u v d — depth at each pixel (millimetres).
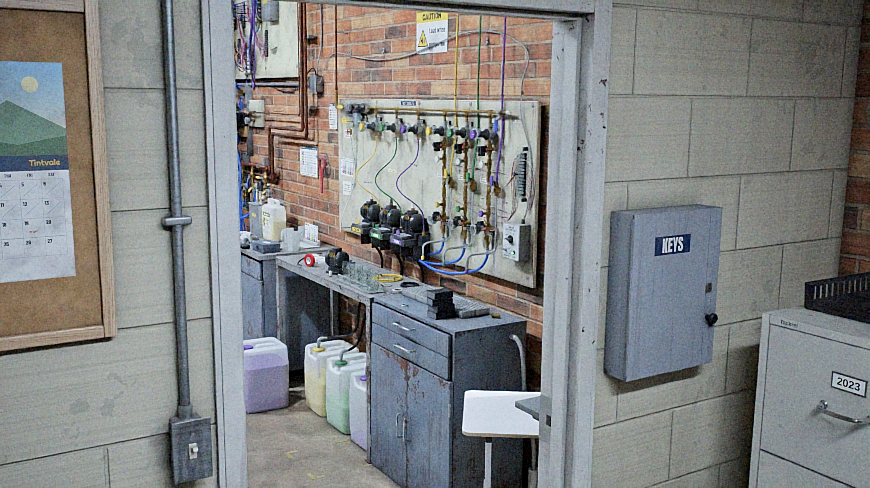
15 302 1355
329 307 5530
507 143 3811
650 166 2071
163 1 1400
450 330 3583
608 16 1912
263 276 5261
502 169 3859
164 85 1439
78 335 1406
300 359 5478
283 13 5839
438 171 4322
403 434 3895
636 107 2016
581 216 1985
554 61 2019
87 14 1338
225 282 1537
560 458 2106
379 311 4074
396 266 4877
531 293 3830
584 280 1998
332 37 5328
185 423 1499
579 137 1968
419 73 4484
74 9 1327
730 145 2211
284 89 6056
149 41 1416
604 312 2066
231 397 1578
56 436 1435
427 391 3750
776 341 2023
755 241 2325
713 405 2340
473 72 4066
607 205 2016
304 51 5499
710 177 2190
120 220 1436
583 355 2034
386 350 4048
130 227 1446
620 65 1969
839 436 1904
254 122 6535
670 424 2257
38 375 1405
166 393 1524
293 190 6074
